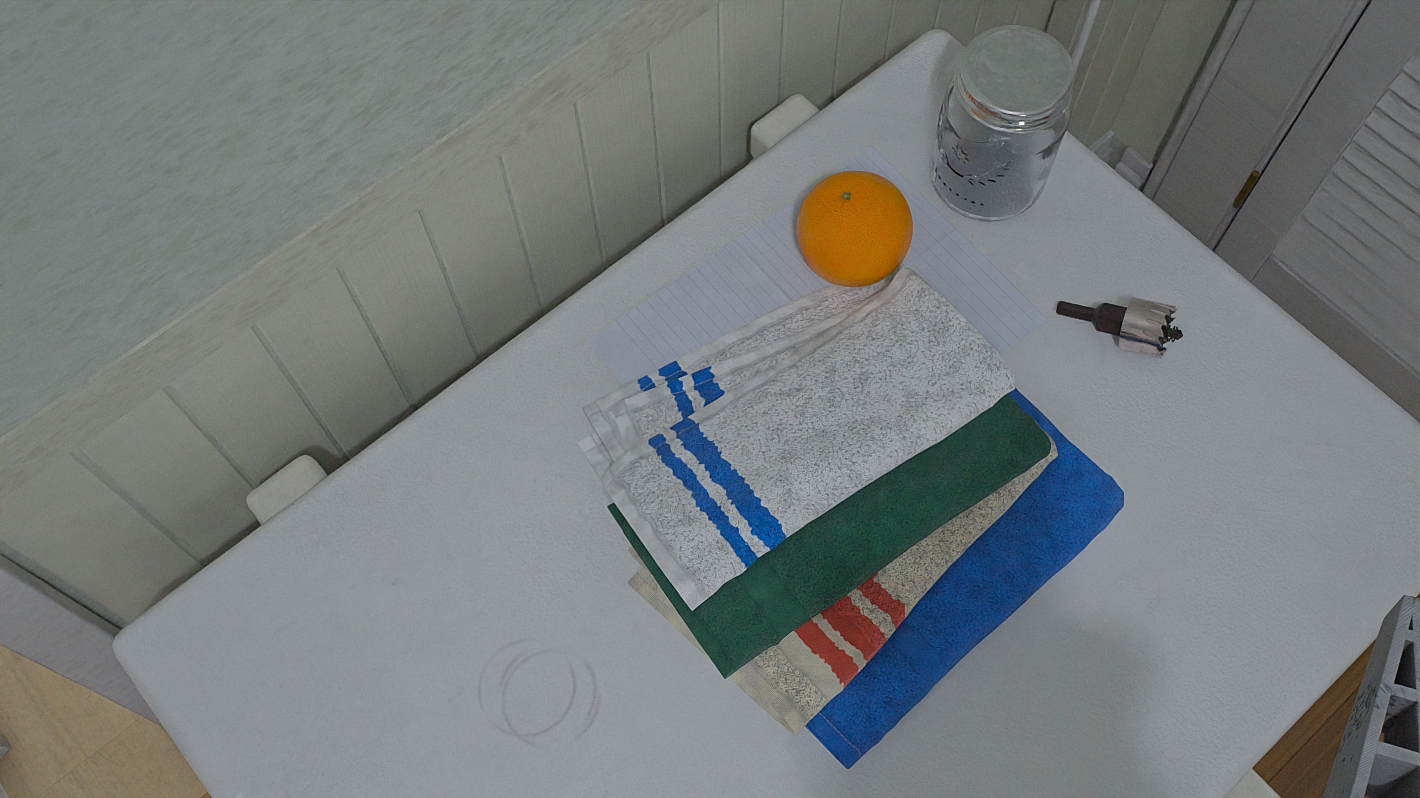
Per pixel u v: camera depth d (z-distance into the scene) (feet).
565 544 2.718
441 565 2.704
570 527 2.734
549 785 2.517
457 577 2.693
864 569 2.515
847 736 2.489
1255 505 2.730
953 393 2.599
